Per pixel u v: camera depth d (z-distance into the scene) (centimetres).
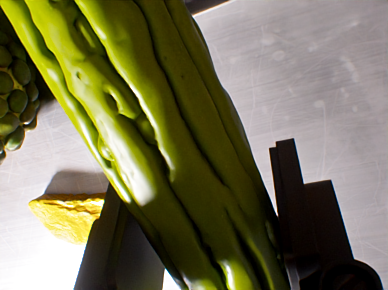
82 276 11.2
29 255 34.8
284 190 10.5
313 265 9.2
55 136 32.4
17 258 35.3
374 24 24.5
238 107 27.6
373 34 24.6
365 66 24.9
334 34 25.2
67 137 32.1
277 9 26.1
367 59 24.8
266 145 27.4
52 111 32.2
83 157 31.9
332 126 26.0
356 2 24.6
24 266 35.1
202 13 25.8
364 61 24.9
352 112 25.5
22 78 28.5
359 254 26.5
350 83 25.3
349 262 8.9
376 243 26.1
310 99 26.2
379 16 24.3
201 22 27.7
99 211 30.4
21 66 28.5
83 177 32.1
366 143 25.5
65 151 32.3
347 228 26.5
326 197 11.1
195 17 27.7
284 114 26.8
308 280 9.4
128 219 11.5
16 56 29.0
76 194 32.5
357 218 26.2
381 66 24.7
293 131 26.7
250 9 26.6
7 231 35.2
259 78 27.0
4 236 35.4
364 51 24.8
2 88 26.9
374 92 25.0
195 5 27.1
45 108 32.4
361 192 25.9
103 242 10.8
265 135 27.3
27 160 33.6
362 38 24.8
